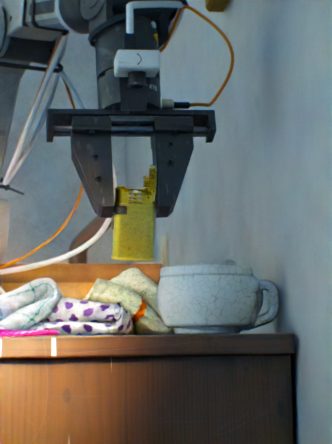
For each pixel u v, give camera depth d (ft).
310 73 3.084
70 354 3.119
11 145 9.041
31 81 9.116
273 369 3.230
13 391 3.138
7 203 4.636
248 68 3.965
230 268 3.300
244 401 3.210
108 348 3.133
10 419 3.129
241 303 3.299
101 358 3.176
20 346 3.105
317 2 3.008
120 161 9.130
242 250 4.081
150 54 3.119
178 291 3.291
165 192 3.222
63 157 9.079
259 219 3.776
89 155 3.241
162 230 6.576
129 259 3.281
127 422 3.166
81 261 6.774
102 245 9.040
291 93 3.310
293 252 3.286
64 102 9.129
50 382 3.153
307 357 3.121
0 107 4.423
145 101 3.263
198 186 5.156
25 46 4.162
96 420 3.156
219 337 3.172
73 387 3.158
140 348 3.143
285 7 3.387
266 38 3.661
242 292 3.303
